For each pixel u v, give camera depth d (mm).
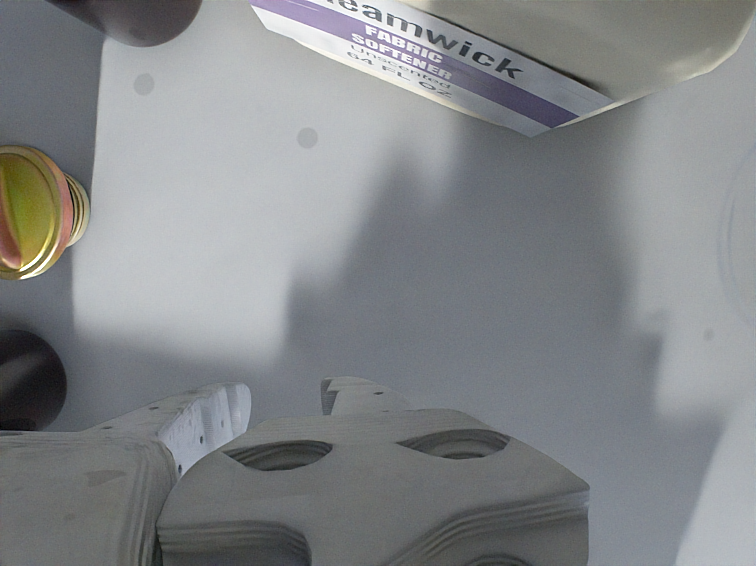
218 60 212
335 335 228
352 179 219
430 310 226
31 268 186
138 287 226
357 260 223
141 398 233
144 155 218
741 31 98
